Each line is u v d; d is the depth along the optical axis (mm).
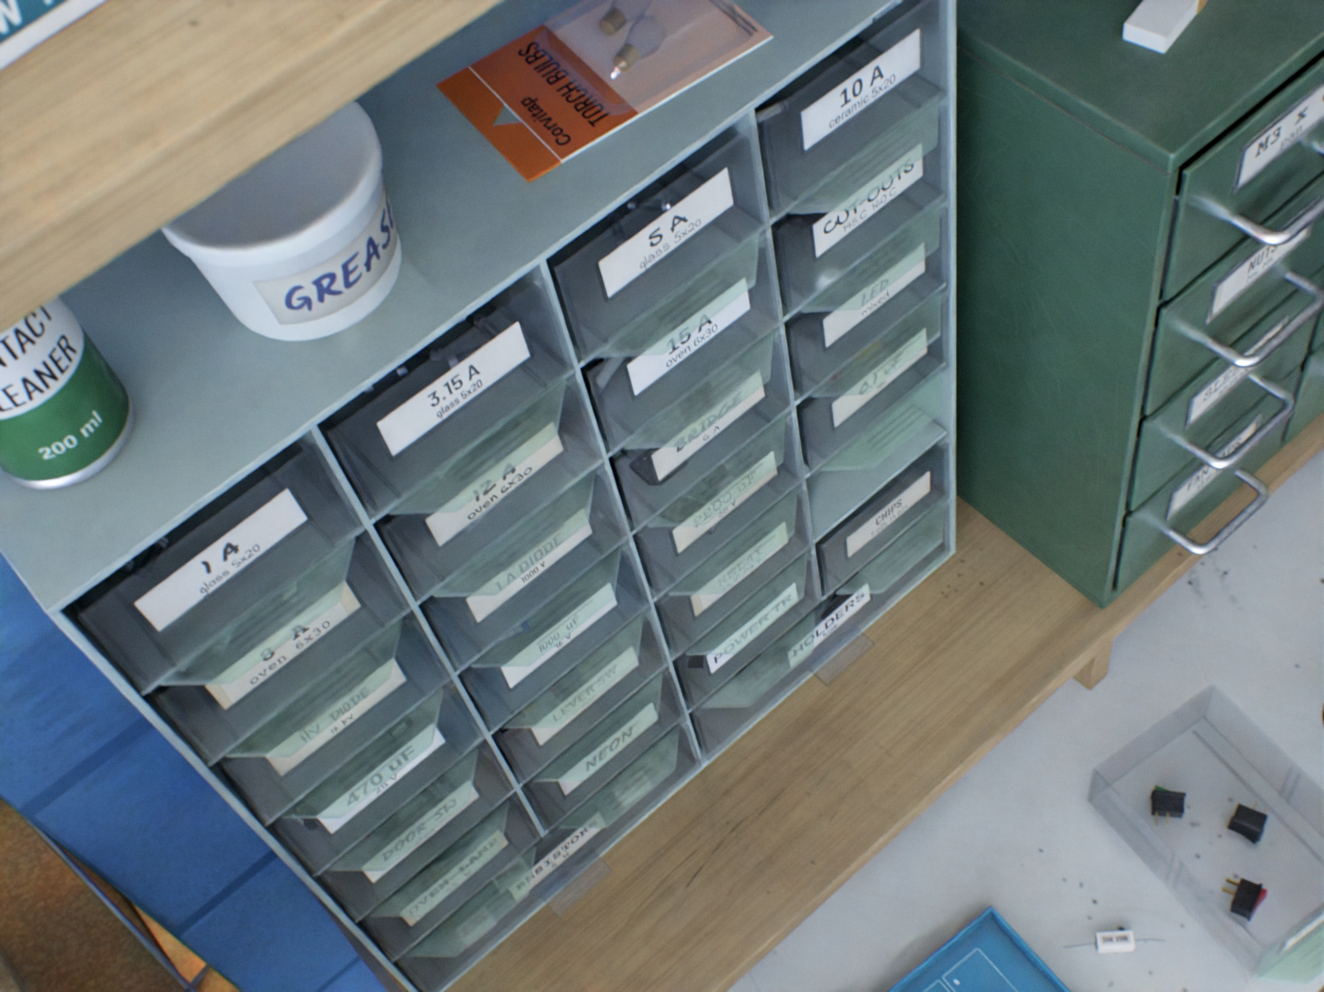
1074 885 1020
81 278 377
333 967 1196
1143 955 990
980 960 999
